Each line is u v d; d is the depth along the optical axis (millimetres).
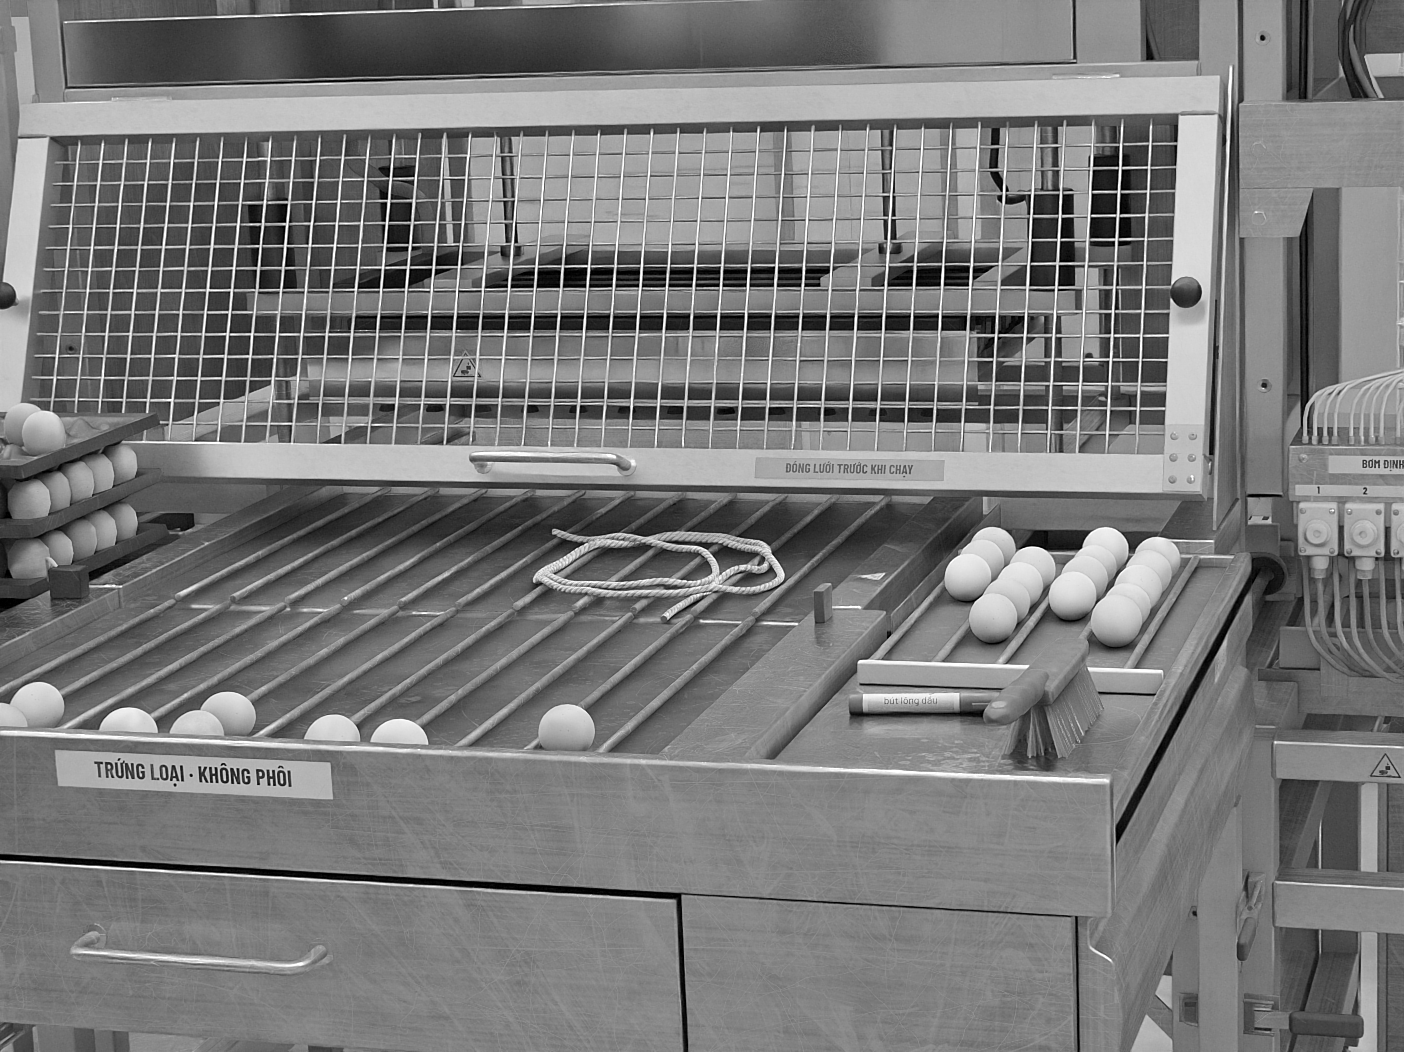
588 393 3458
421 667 2748
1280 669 3290
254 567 3180
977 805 2212
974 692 2519
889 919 2256
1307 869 3113
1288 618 3753
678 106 3228
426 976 2378
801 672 2594
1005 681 2585
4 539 3124
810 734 2477
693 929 2304
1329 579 3739
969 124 3156
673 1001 2320
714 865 2284
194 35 3437
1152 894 2399
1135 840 2303
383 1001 2394
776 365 3386
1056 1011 2233
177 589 3093
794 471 3120
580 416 4086
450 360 3272
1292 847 3316
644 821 2293
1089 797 2186
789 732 2481
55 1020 2487
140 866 2438
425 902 2364
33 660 2837
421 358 3287
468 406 4131
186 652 2842
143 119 3413
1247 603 2966
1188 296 2990
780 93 3197
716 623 2864
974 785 2210
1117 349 3748
